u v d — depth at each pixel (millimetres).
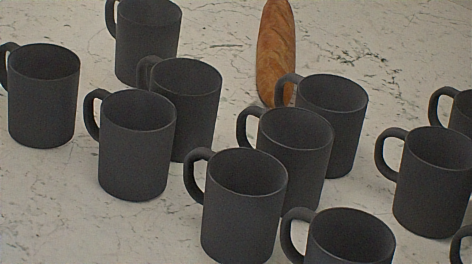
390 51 1558
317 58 1516
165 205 1194
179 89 1304
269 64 1412
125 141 1153
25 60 1276
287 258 1142
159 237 1146
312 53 1526
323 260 1018
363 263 1005
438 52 1573
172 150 1255
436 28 1637
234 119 1358
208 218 1111
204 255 1130
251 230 1093
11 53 1250
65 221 1150
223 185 1154
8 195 1176
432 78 1506
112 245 1126
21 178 1204
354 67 1506
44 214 1156
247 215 1083
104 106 1191
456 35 1625
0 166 1218
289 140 1239
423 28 1632
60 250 1110
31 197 1178
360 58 1530
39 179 1207
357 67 1507
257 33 1557
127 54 1372
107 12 1425
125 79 1391
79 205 1176
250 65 1477
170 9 1410
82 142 1277
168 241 1142
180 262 1116
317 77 1293
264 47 1456
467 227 1078
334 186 1262
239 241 1100
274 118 1220
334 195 1247
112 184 1187
